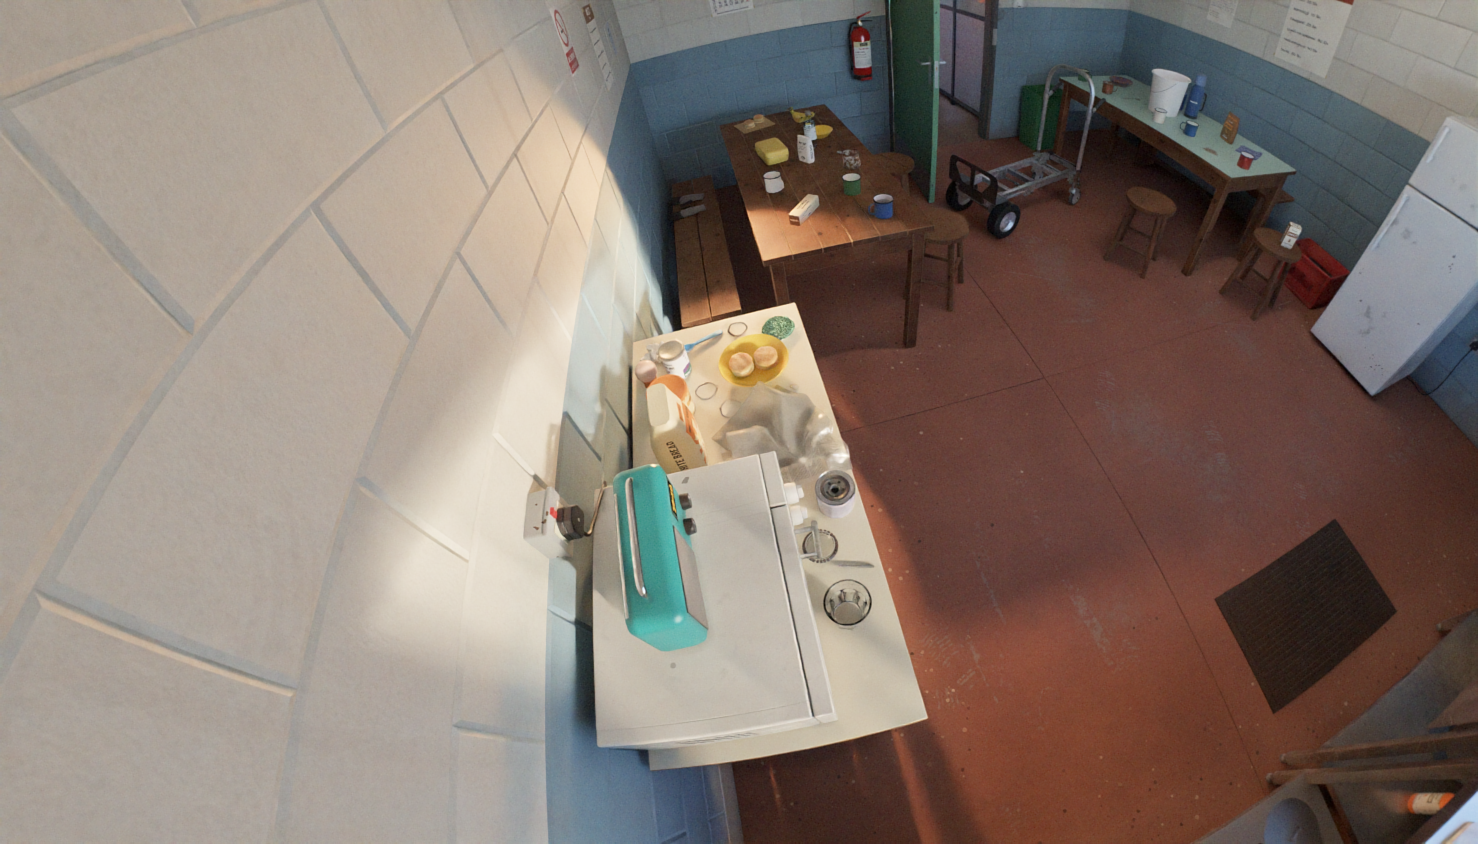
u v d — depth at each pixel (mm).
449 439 557
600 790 616
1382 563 1176
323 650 288
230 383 265
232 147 273
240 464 262
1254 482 1608
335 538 344
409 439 480
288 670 249
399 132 532
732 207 3753
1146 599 1462
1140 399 2026
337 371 389
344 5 409
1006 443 2036
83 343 153
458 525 530
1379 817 599
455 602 478
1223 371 2009
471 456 597
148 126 193
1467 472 1204
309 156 369
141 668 146
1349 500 1394
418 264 553
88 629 125
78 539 133
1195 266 2540
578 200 1338
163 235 212
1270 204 2126
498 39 889
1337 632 1104
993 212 2857
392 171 513
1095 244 2819
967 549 1769
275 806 190
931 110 2868
